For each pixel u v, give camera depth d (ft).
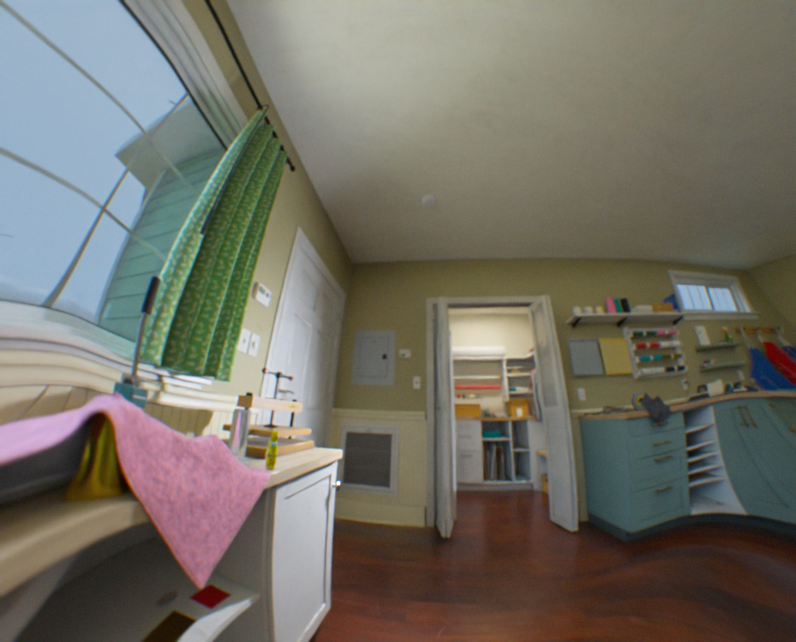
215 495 1.248
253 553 1.743
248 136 3.247
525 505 7.659
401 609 3.071
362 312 9.033
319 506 2.837
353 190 6.548
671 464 4.215
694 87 2.937
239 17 2.619
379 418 7.603
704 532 3.396
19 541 0.502
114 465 0.742
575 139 4.765
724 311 7.370
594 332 7.757
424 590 3.586
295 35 3.188
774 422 3.971
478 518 6.838
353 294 9.353
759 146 3.620
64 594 1.179
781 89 2.984
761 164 3.909
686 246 7.242
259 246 3.895
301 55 3.543
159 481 0.922
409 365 8.131
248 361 3.980
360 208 7.162
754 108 3.139
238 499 1.428
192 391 2.763
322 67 3.789
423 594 3.472
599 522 5.158
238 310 3.470
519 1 2.552
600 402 6.953
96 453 0.696
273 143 4.014
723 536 3.280
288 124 4.789
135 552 1.462
